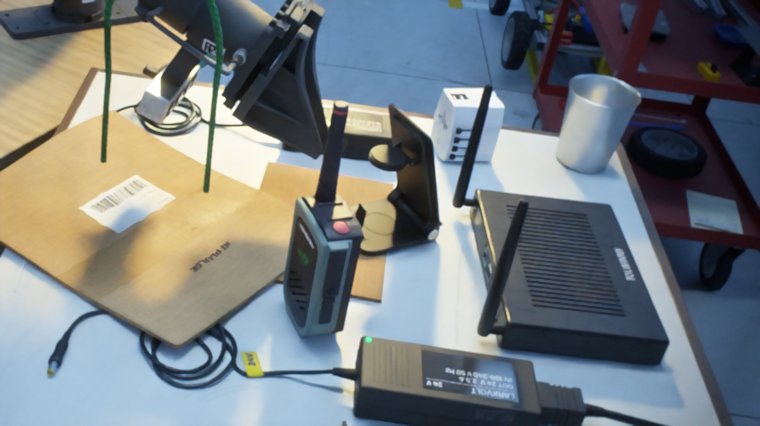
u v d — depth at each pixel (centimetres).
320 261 71.1
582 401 70.7
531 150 104.8
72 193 89.0
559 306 78.7
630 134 234.2
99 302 76.9
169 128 100.5
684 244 227.8
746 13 213.7
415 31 311.9
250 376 72.6
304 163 98.2
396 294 82.6
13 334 74.2
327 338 77.2
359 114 101.3
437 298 82.7
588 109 97.7
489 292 75.4
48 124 108.1
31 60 119.9
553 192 98.3
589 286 81.3
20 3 133.0
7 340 73.6
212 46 82.6
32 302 77.3
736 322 205.8
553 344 77.3
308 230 72.9
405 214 90.8
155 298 77.8
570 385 75.6
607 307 79.2
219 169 95.8
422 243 89.0
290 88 83.1
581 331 76.6
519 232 71.8
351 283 73.9
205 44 82.9
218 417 69.3
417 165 84.8
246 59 81.2
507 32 283.9
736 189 217.9
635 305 79.8
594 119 97.9
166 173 93.4
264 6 316.3
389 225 89.1
